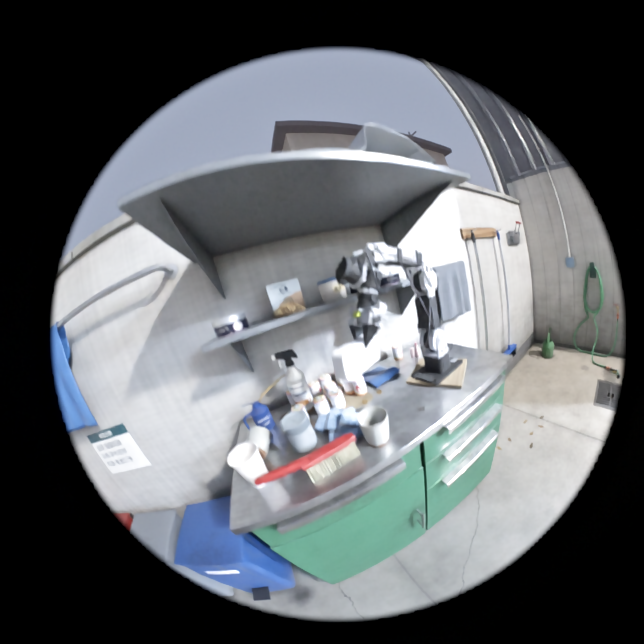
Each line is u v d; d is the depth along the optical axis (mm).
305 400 717
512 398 1410
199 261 469
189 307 663
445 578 433
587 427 696
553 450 772
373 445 484
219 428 757
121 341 555
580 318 1367
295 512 359
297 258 804
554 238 1399
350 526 462
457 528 683
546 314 1804
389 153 471
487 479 880
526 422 1111
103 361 519
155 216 284
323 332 893
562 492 482
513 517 569
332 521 431
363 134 362
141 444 608
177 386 672
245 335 548
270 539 365
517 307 1698
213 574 364
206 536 477
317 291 857
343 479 412
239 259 715
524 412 1206
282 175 344
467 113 1367
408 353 1015
